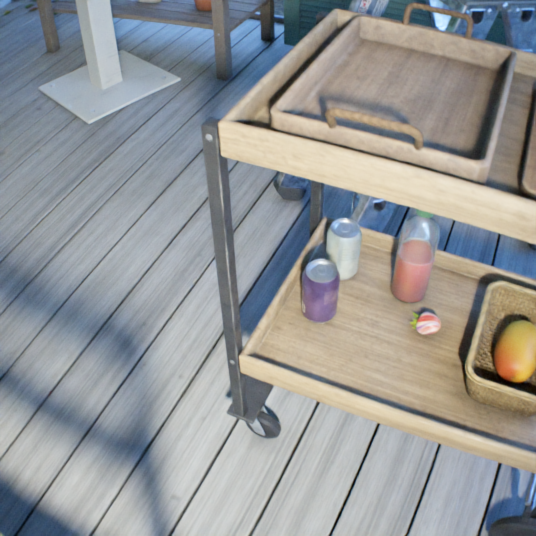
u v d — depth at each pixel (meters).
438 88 0.800
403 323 1.106
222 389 1.379
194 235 1.749
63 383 1.391
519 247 1.688
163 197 1.876
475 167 0.614
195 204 1.847
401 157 0.649
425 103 0.770
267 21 2.593
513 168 0.681
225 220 0.805
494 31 1.997
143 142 2.098
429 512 1.146
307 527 1.137
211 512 1.164
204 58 2.557
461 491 1.175
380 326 1.102
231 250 0.857
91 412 1.334
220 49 2.304
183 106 2.266
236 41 2.675
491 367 1.020
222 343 1.473
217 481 1.214
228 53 2.330
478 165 0.613
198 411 1.337
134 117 2.222
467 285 1.168
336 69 0.838
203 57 2.564
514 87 0.825
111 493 1.191
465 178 0.629
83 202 1.871
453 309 1.126
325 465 1.236
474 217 0.622
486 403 0.965
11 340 1.483
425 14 2.089
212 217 0.808
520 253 1.670
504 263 1.643
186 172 1.964
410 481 1.200
